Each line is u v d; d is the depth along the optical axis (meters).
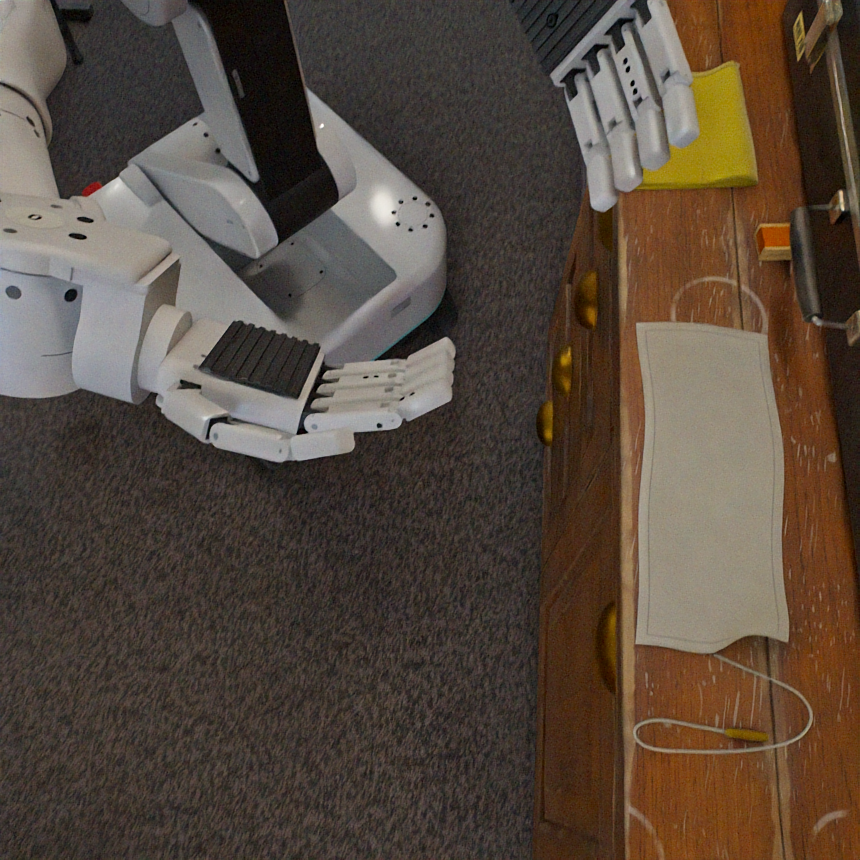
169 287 0.482
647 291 0.782
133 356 0.452
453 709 1.471
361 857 1.379
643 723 0.628
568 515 1.181
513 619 1.533
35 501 1.626
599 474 0.959
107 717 1.467
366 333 1.386
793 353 0.755
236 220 1.176
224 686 1.487
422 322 1.524
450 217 1.890
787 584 0.672
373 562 1.576
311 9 2.150
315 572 1.569
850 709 0.634
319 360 0.507
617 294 0.791
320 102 1.535
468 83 2.048
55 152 1.968
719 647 0.647
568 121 2.000
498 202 1.906
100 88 2.046
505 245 1.859
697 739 0.626
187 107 2.021
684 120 0.406
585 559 1.055
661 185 0.828
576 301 1.082
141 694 1.482
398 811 1.406
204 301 1.363
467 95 2.033
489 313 1.790
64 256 0.430
